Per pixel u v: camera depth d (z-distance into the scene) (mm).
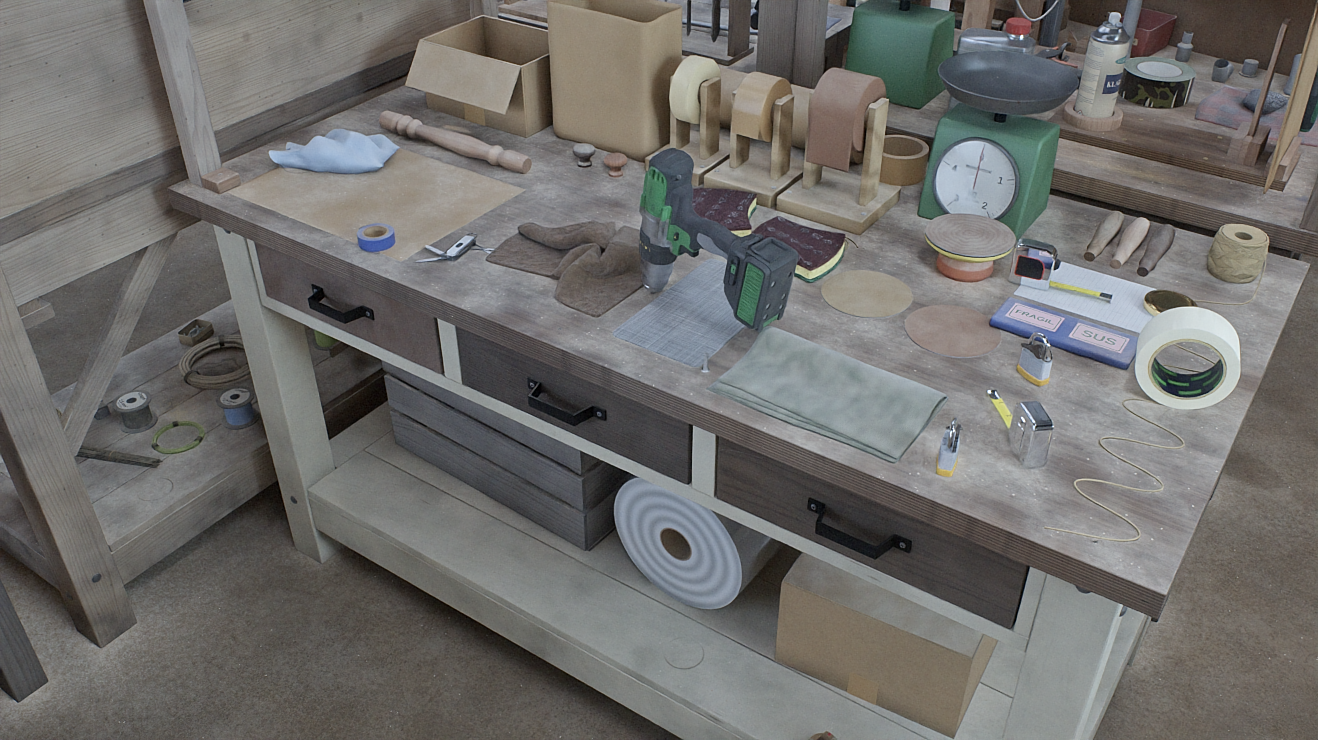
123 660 2089
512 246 1672
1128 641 1868
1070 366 1433
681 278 1610
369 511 2127
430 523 2101
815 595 1710
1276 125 1978
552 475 1979
